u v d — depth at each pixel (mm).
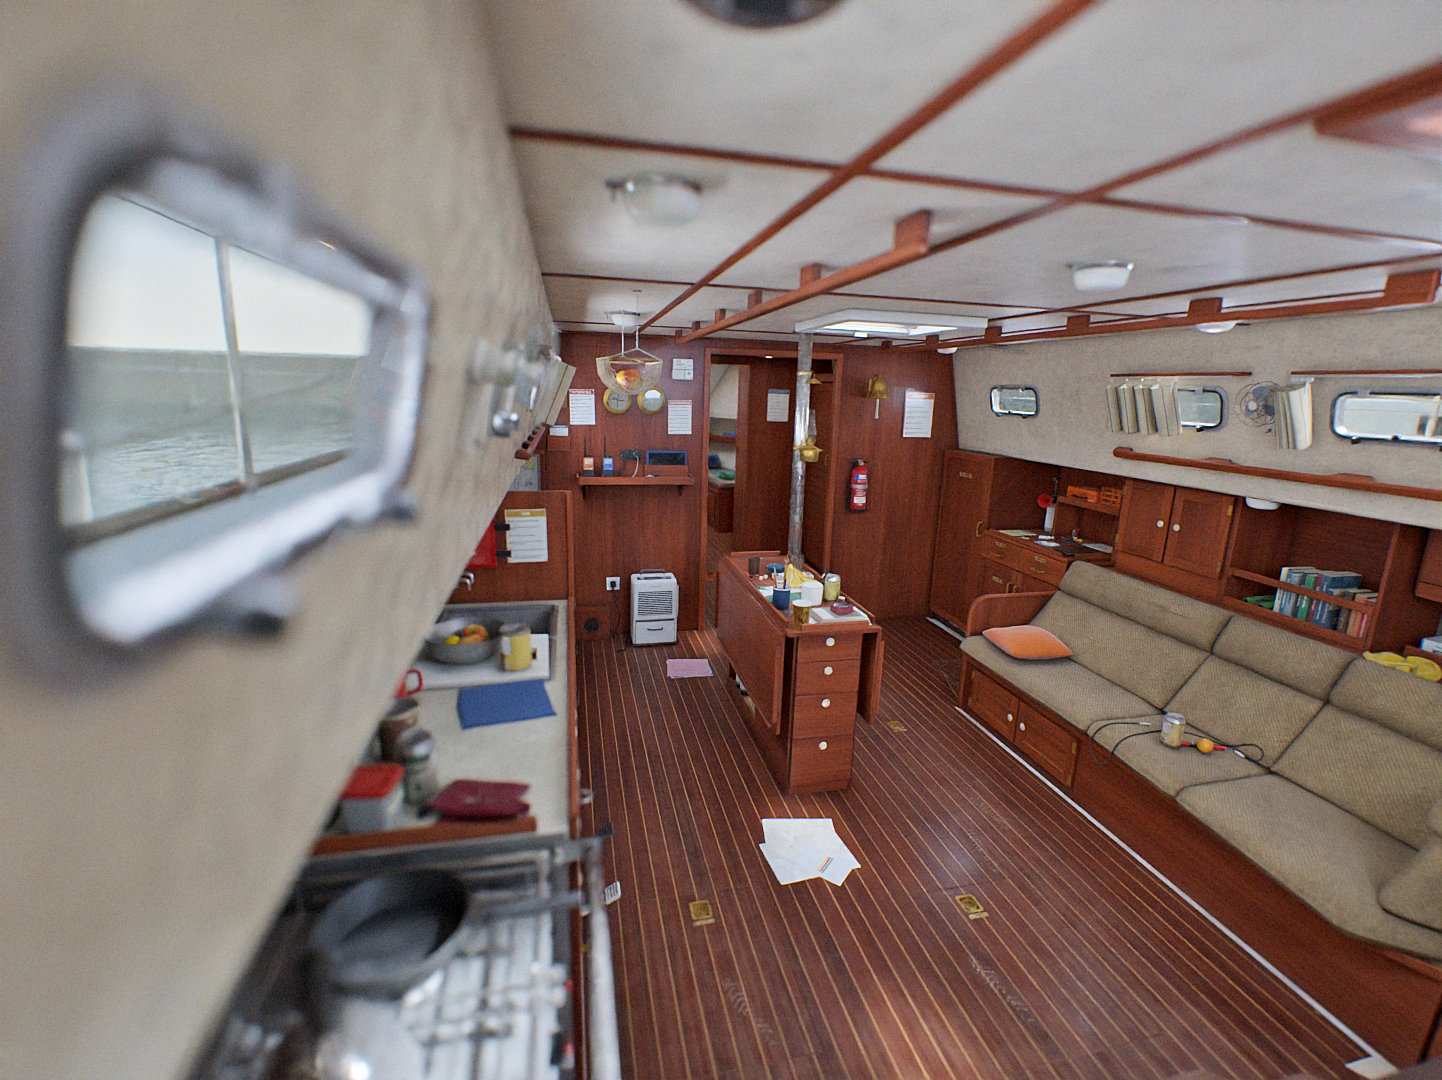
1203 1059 1651
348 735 581
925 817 2600
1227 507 2894
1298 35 559
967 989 1841
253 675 346
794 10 544
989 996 1821
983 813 2635
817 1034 1699
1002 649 3170
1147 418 2970
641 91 720
